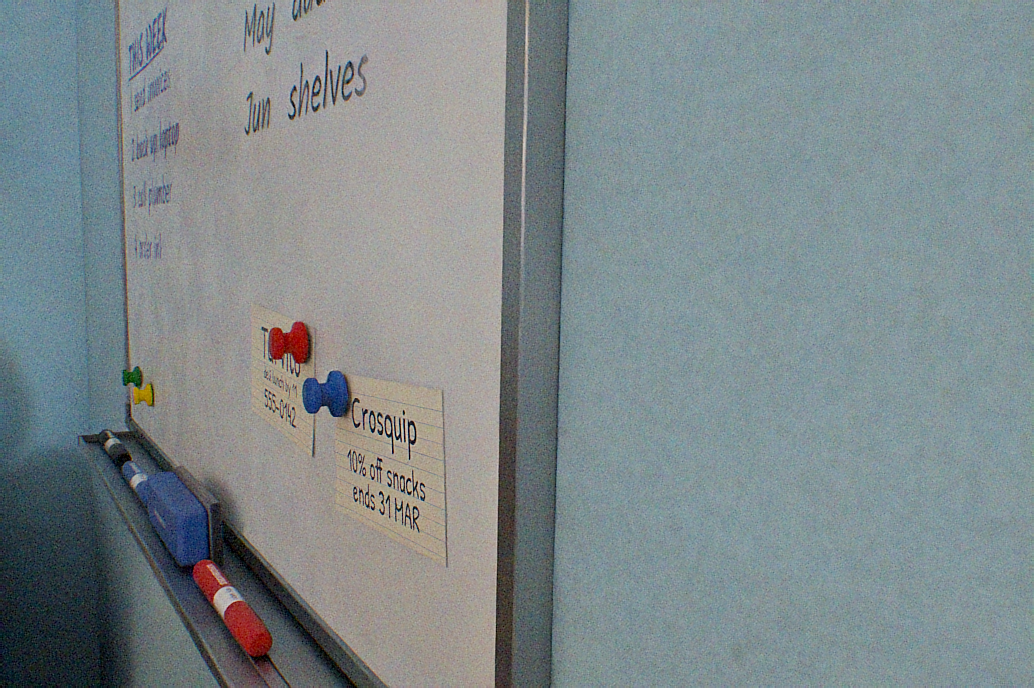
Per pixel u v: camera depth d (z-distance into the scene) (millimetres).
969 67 186
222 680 464
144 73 902
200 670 872
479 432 345
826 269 220
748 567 247
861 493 214
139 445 1007
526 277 308
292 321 530
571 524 319
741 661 251
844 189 214
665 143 268
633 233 282
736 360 247
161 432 912
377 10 408
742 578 249
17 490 1520
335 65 455
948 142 191
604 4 289
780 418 235
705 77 252
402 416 403
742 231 243
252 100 583
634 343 284
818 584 227
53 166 1494
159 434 922
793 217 228
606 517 301
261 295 585
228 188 644
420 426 387
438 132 362
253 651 495
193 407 777
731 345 249
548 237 311
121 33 1012
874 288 209
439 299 368
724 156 247
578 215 307
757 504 243
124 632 1322
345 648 475
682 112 261
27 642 1554
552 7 301
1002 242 182
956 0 188
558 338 318
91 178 1397
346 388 451
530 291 309
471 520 354
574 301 311
